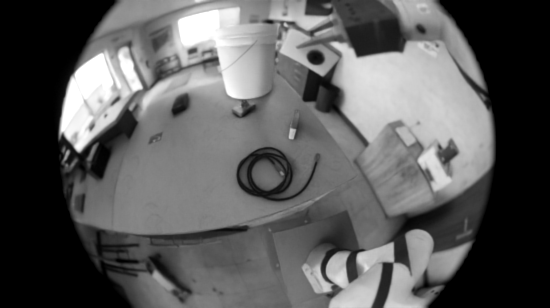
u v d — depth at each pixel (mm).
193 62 3686
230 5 2415
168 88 2634
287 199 320
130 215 204
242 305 502
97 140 269
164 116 506
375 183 1177
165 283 385
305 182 358
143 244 614
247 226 911
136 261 316
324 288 229
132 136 410
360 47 102
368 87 1354
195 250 785
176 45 2777
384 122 1281
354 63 1404
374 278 83
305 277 302
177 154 379
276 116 524
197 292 495
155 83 3100
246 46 383
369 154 1218
